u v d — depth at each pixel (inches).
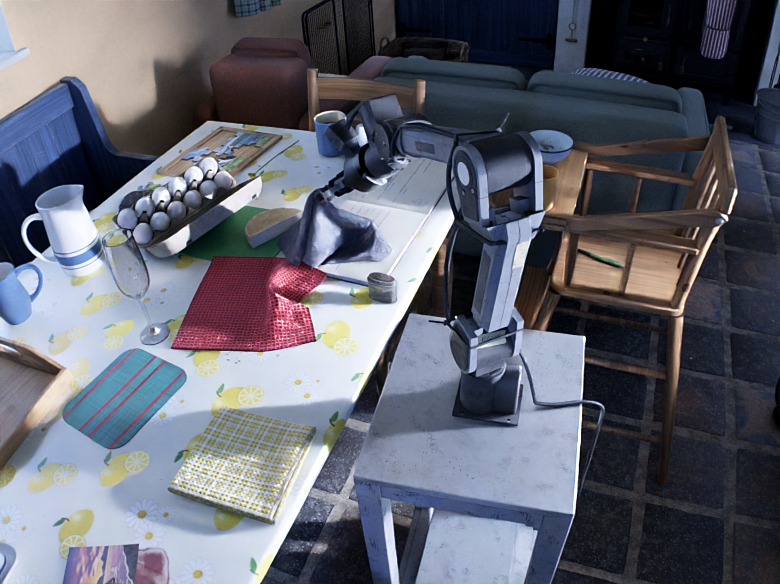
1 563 27.87
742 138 125.70
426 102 75.29
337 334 41.78
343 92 70.19
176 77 88.69
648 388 74.59
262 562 29.31
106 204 56.93
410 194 54.53
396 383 38.48
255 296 45.05
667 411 58.80
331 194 41.30
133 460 34.16
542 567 35.35
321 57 121.04
